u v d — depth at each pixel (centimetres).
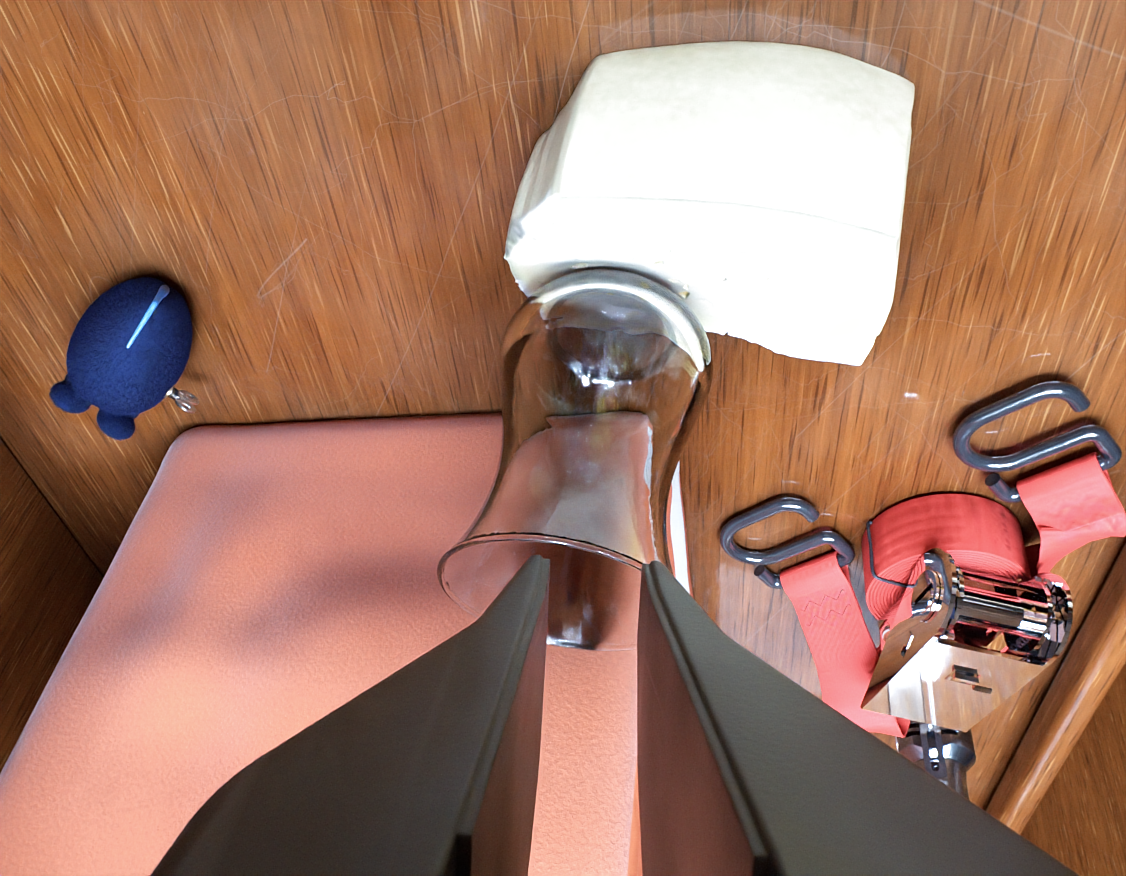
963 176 25.2
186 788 27.3
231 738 27.7
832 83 22.7
